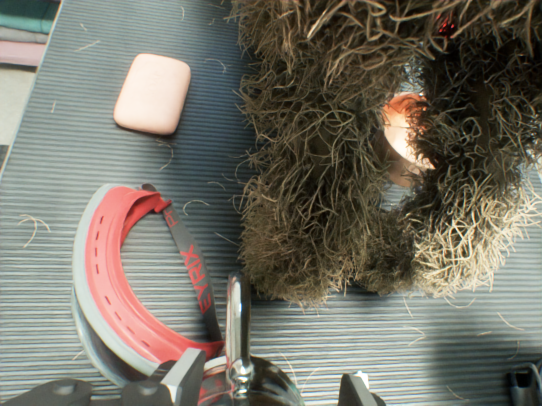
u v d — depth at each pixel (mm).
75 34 440
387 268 322
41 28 1294
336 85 172
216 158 402
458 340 363
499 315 385
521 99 188
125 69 432
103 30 452
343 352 336
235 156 408
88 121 391
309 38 110
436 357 351
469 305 383
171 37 470
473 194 224
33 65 1326
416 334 357
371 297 365
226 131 421
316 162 195
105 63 430
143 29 466
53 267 319
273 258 225
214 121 424
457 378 346
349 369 330
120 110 375
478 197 223
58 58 420
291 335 333
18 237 324
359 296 363
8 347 286
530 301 400
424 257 262
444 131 216
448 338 362
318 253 198
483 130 212
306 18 111
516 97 190
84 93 405
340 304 356
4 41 1337
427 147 237
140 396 95
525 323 387
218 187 386
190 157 396
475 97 212
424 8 107
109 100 408
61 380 93
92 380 288
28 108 383
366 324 352
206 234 360
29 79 1385
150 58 412
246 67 472
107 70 426
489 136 208
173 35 472
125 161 378
